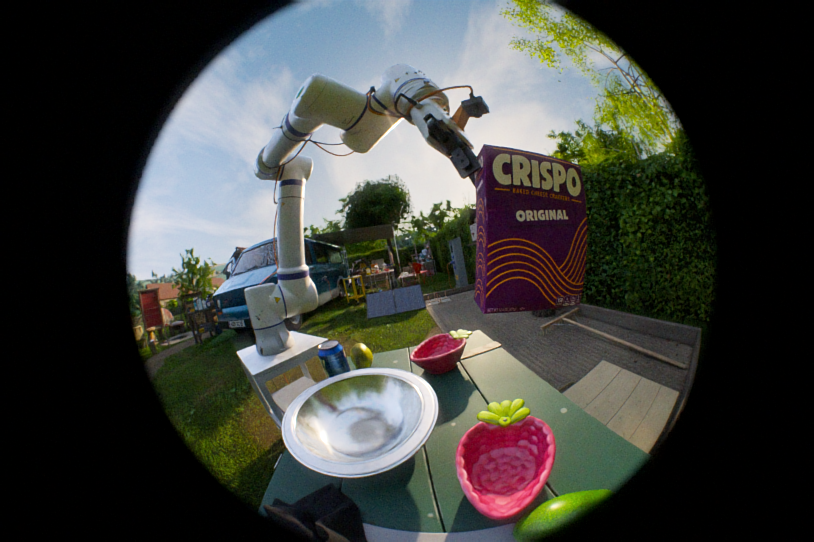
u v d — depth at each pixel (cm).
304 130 27.3
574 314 131.3
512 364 35.3
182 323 180.6
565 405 17.9
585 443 8.9
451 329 200.7
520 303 20.4
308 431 16.8
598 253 141.9
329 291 470.0
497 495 7.1
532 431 13.5
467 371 37.6
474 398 28.0
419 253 1192.0
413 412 22.8
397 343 188.5
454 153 21.9
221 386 74.6
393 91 25.0
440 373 38.6
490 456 13.6
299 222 67.4
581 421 13.0
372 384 30.6
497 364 37.1
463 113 22.2
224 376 93.2
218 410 42.8
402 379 28.8
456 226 558.6
